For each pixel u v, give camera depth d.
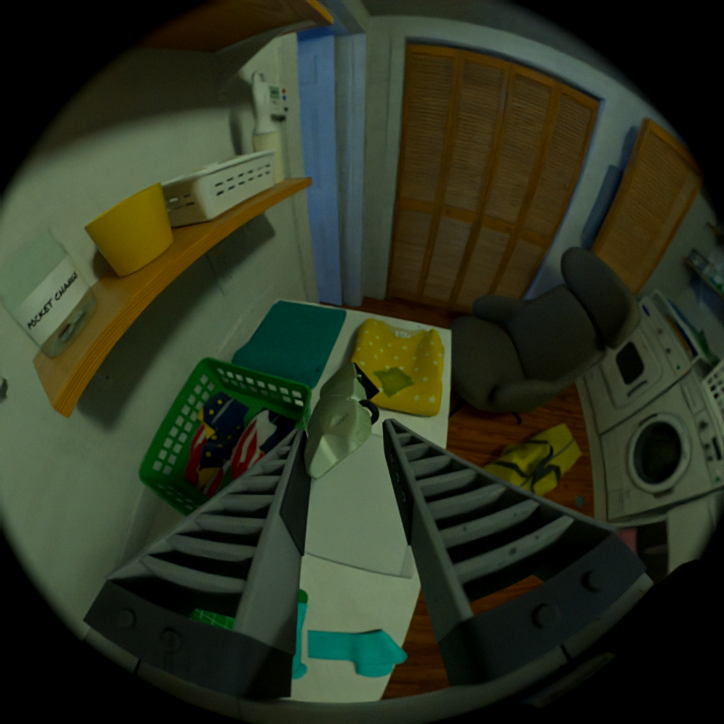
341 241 1.544
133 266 0.161
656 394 0.713
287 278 0.725
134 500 0.262
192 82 0.138
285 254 0.669
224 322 0.485
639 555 0.525
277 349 0.512
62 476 0.128
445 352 0.555
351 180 1.159
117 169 0.134
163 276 0.165
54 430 0.128
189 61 0.101
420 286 1.884
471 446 1.281
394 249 1.678
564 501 0.995
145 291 0.150
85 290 0.114
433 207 1.334
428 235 1.510
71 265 0.093
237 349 0.539
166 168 0.208
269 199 0.282
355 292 1.885
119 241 0.132
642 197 0.462
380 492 0.368
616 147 0.441
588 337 0.823
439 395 0.432
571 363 0.880
